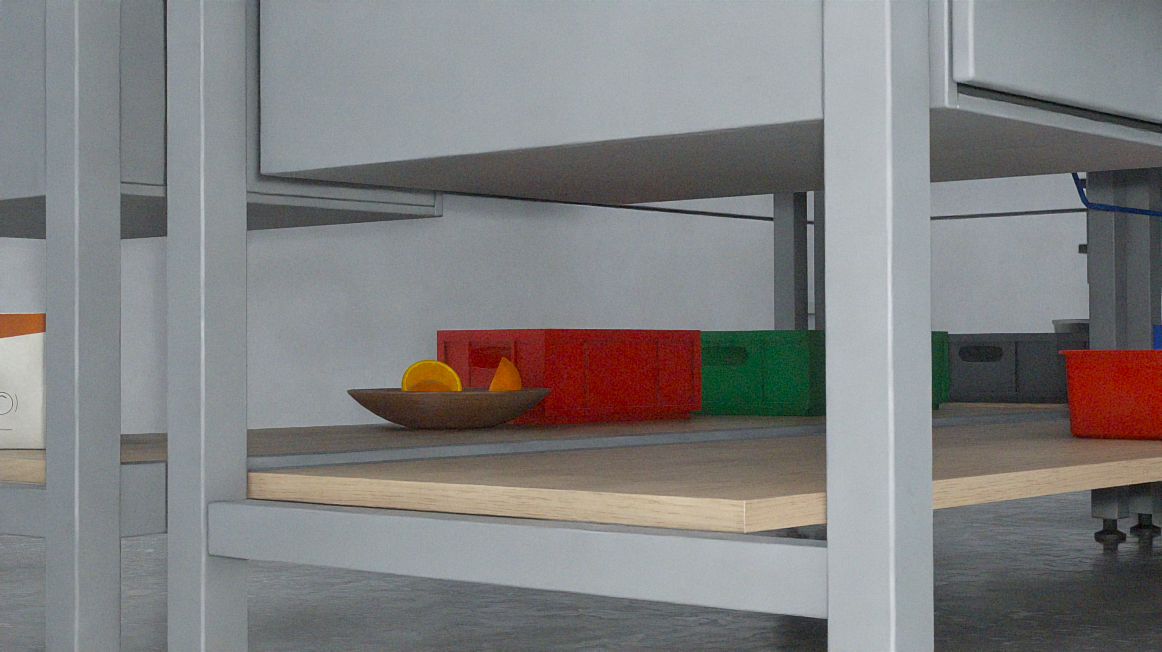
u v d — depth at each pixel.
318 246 4.102
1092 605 2.184
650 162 1.383
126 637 1.973
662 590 1.150
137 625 2.060
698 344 2.608
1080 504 3.620
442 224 4.387
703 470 1.457
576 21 1.257
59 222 1.552
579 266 4.747
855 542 1.057
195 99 1.439
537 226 4.632
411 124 1.357
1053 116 1.173
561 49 1.265
